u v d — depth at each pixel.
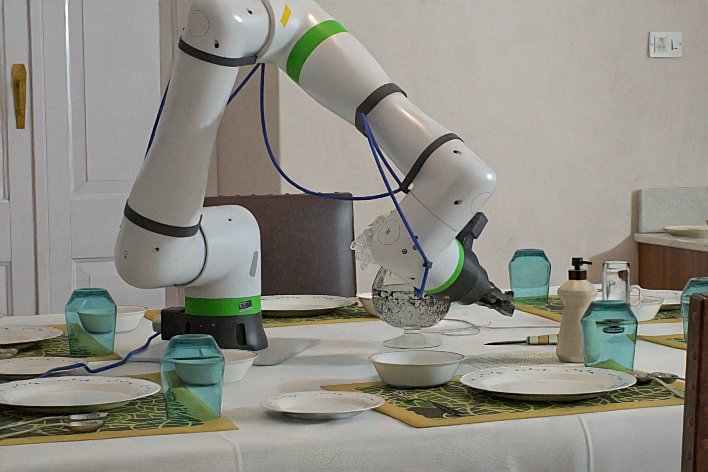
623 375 2.703
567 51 5.100
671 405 2.559
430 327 3.458
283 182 4.837
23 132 4.898
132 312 3.413
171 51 5.035
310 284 4.205
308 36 2.934
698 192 5.235
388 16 4.907
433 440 2.404
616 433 2.489
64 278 4.964
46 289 4.938
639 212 5.187
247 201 4.179
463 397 2.640
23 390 2.689
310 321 3.559
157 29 5.007
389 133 2.858
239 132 4.987
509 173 5.064
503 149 5.053
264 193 4.901
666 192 5.199
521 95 5.060
